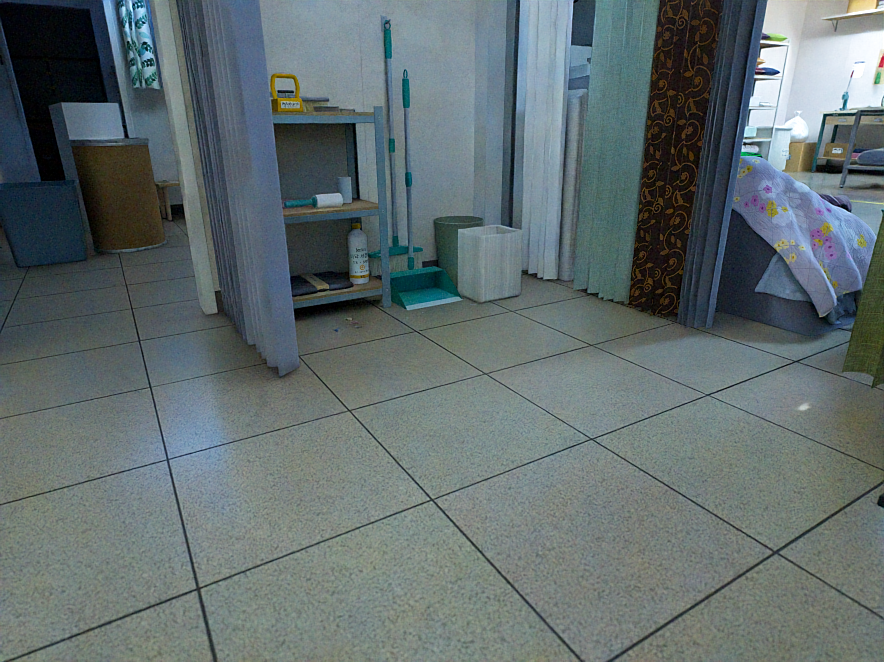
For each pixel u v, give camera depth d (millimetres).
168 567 950
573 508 1087
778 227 1982
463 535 1020
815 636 811
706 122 1788
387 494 1134
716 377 1642
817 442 1305
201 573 937
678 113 1875
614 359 1775
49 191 3004
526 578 920
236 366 1752
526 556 967
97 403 1524
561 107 2384
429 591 896
